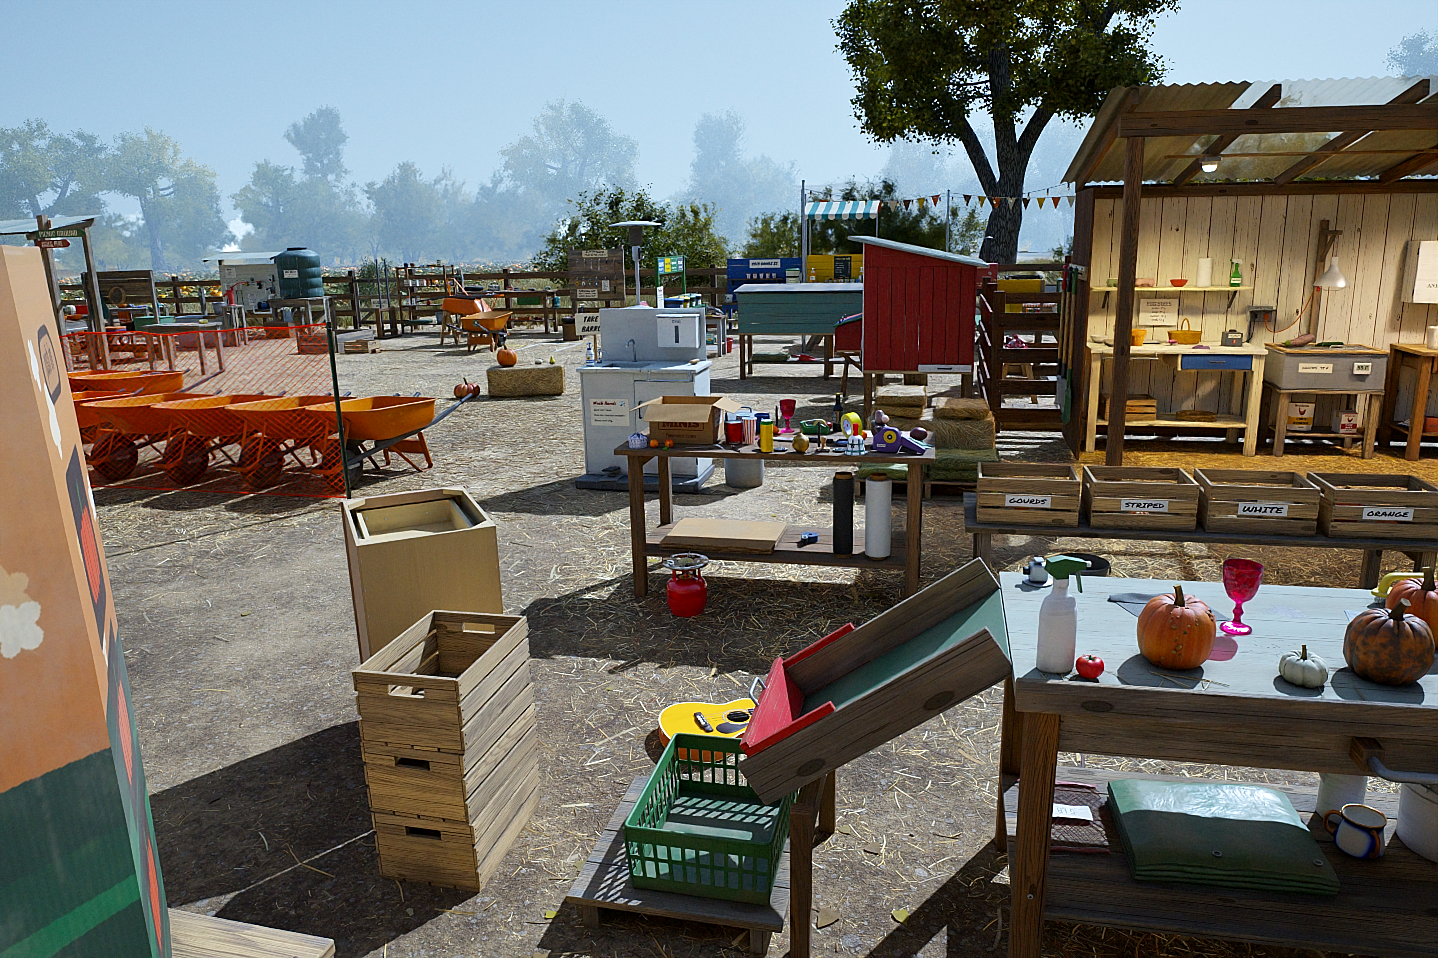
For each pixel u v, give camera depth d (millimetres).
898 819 2927
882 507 4493
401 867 2673
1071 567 1997
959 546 5487
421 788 2589
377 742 2584
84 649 617
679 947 2412
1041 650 2036
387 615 3007
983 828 2868
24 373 573
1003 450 7872
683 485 6780
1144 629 2043
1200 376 7944
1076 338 7551
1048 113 33085
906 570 4483
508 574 5210
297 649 4284
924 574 5050
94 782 626
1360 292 7511
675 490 6802
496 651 2702
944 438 6759
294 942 918
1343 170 7235
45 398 627
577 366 13931
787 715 2579
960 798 3027
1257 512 4086
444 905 2585
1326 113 5387
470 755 2571
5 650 562
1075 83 29145
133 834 692
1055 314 8178
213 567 5430
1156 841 2251
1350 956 2290
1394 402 7554
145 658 4212
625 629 4432
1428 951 1955
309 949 909
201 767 3303
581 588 4973
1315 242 7504
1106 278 7936
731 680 3892
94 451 7409
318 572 5309
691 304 17515
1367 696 1889
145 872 744
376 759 2604
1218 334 7835
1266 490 4056
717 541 4804
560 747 3402
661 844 2428
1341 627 2223
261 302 21228
